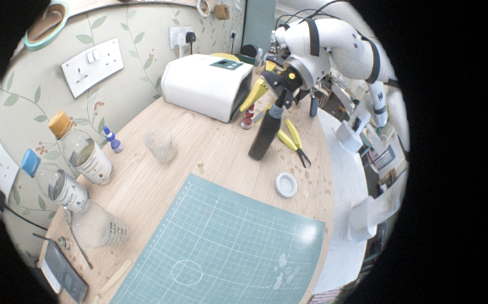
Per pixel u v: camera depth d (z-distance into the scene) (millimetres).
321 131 309
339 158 286
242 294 96
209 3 334
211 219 175
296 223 159
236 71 252
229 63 292
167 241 152
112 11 122
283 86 201
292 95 214
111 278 96
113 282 92
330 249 126
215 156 246
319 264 95
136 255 134
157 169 227
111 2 93
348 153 301
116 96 282
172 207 185
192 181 213
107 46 176
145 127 293
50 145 147
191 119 310
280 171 225
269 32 811
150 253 138
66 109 165
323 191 189
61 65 105
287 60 174
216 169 229
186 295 99
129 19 175
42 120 114
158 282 110
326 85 2881
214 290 105
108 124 294
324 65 130
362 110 191
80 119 209
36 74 60
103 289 75
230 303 87
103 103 254
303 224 155
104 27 140
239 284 109
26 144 82
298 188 200
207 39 523
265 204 186
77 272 76
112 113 293
